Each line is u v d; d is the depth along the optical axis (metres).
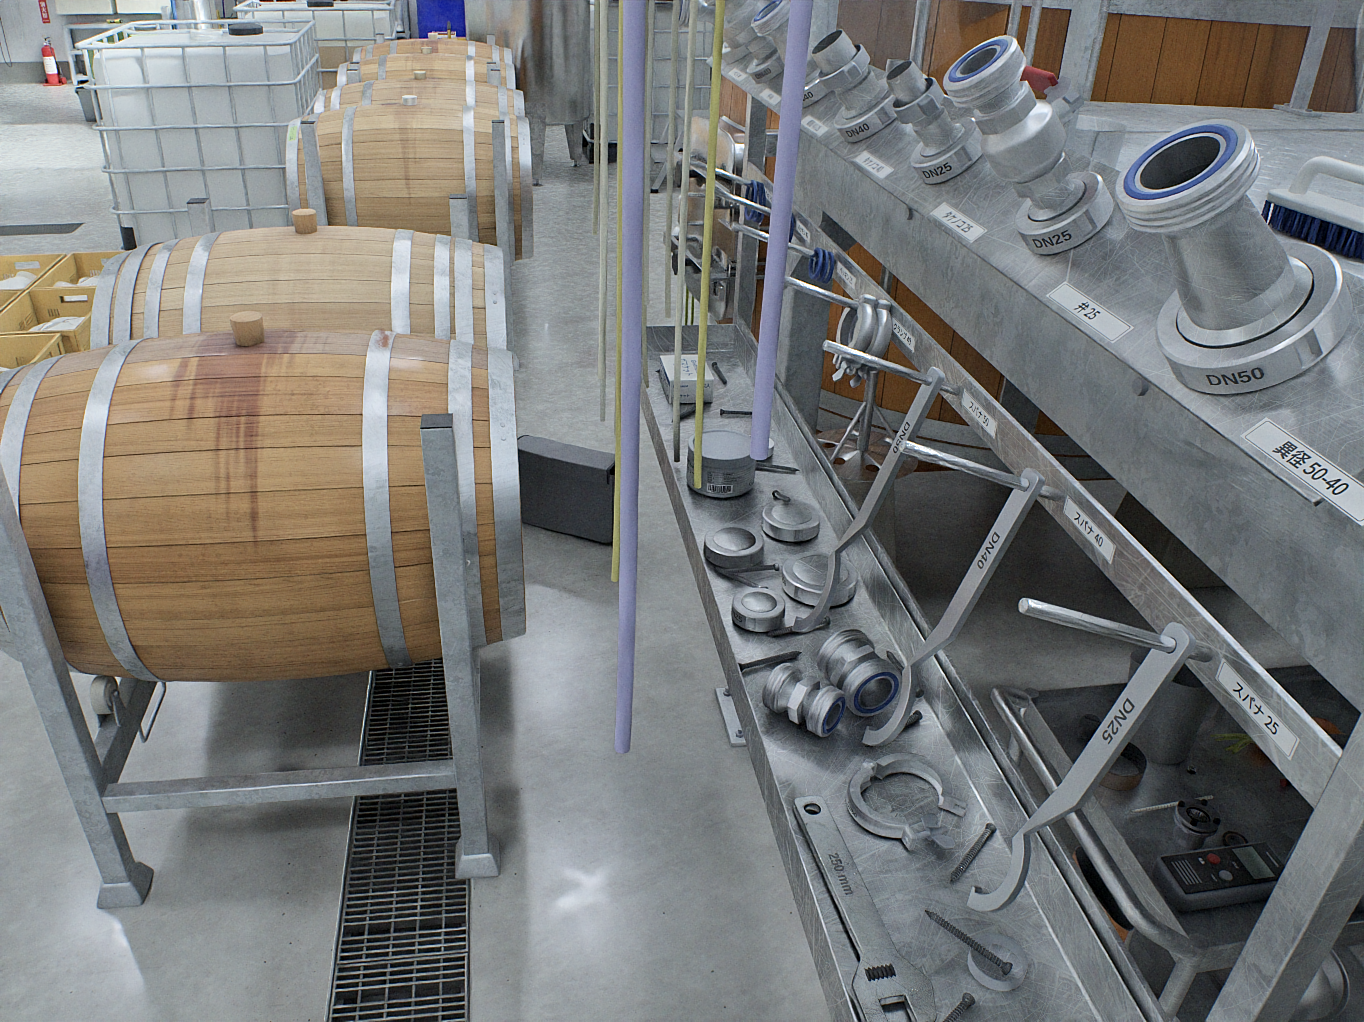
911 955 0.851
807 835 0.949
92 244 5.918
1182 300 0.533
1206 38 2.093
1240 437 0.507
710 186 1.164
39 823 2.202
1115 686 1.645
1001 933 0.871
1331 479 0.457
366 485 1.788
